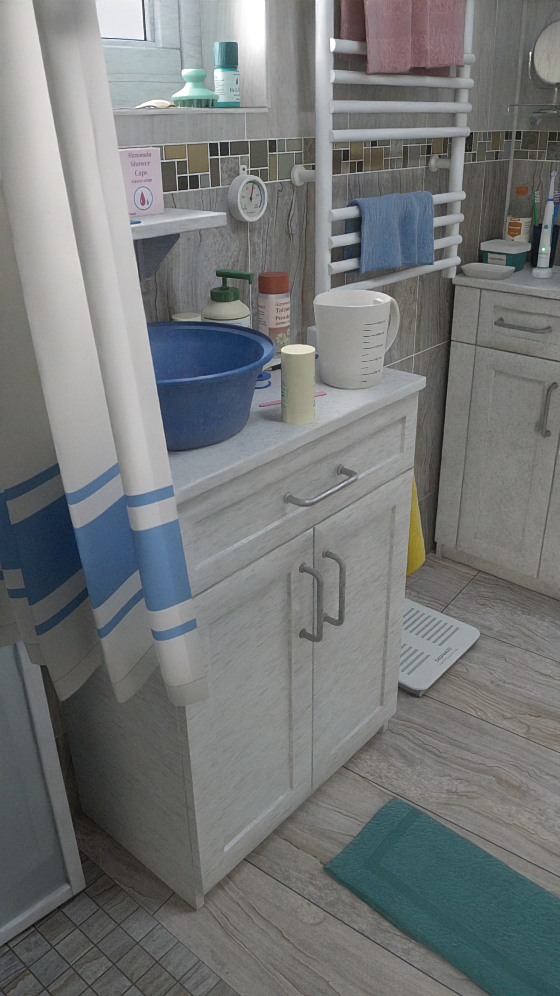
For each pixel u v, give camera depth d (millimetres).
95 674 1244
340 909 1309
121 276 615
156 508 705
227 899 1330
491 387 2018
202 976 1204
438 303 2001
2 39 554
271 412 1178
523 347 1918
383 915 1291
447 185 1874
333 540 1263
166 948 1248
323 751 1453
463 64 1559
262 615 1182
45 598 769
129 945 1253
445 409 2197
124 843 1420
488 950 1223
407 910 1292
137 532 707
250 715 1236
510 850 1409
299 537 1186
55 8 526
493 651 1941
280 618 1222
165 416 1007
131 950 1245
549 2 1874
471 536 2224
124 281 617
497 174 2048
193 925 1285
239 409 1069
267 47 1311
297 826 1470
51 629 781
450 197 1727
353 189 1603
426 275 1917
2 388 682
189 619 768
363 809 1504
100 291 613
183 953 1240
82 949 1246
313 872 1377
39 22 529
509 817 1477
